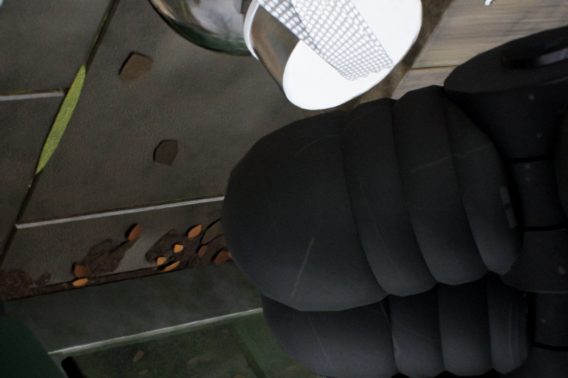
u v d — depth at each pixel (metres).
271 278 0.082
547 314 0.095
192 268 2.699
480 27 0.819
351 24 0.302
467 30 0.814
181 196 2.480
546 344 0.096
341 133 0.081
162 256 2.607
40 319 2.438
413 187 0.078
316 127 0.082
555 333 0.096
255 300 2.712
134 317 2.540
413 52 0.810
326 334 0.098
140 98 2.192
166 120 2.275
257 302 2.711
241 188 0.082
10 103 2.035
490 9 0.809
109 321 2.506
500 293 0.095
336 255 0.080
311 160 0.080
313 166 0.080
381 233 0.079
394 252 0.079
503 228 0.078
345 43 0.305
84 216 2.368
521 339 0.096
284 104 2.429
